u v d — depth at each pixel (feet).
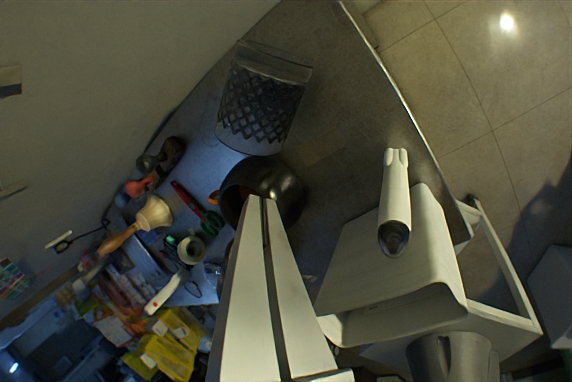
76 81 0.449
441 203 0.891
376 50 3.396
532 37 2.654
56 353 14.715
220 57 0.954
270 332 0.258
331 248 1.119
